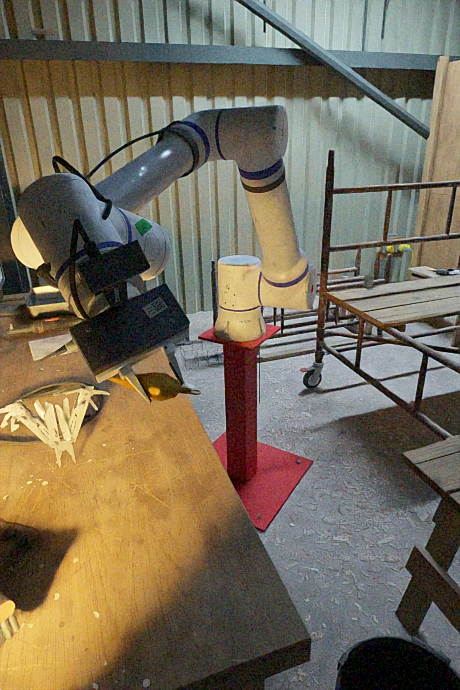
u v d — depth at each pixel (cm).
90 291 43.7
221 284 161.1
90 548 62.6
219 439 224.8
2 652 49.6
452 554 124.3
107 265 44.1
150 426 89.9
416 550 131.3
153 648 49.7
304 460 207.9
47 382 108.2
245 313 162.0
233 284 157.7
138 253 45.2
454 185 248.1
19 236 71.1
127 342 51.7
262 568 58.9
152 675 47.1
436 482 105.7
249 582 57.0
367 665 108.7
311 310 358.3
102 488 73.7
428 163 378.5
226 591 56.0
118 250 44.4
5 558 61.4
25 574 58.9
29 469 78.6
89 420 91.5
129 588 56.7
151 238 67.0
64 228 52.7
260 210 121.4
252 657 48.5
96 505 70.2
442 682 102.0
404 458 115.6
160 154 92.7
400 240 250.4
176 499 71.0
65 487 74.2
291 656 50.3
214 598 55.1
